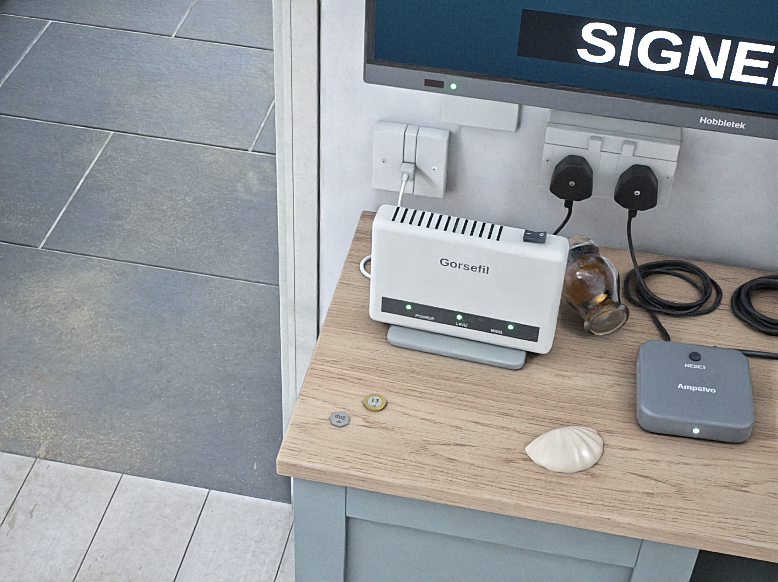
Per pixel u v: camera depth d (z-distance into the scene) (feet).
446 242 4.279
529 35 4.131
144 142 8.916
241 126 9.101
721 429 4.230
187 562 6.306
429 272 4.382
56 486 6.628
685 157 4.764
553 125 4.660
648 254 5.001
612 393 4.432
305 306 5.631
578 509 4.047
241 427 6.980
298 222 5.329
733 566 4.543
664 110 4.215
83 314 7.598
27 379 7.187
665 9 3.985
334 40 4.730
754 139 4.659
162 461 6.780
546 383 4.456
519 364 4.485
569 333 4.649
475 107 4.765
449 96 4.756
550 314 4.372
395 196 5.143
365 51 4.297
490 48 4.192
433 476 4.126
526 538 4.224
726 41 4.012
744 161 4.727
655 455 4.228
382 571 4.534
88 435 6.896
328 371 4.460
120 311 7.630
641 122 4.695
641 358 4.438
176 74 9.573
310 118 4.977
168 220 8.287
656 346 4.482
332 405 4.341
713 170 4.777
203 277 7.885
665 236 5.014
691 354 4.444
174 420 7.000
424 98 4.818
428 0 4.122
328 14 4.665
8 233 8.127
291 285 5.566
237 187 8.574
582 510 4.045
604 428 4.309
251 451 6.855
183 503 6.576
